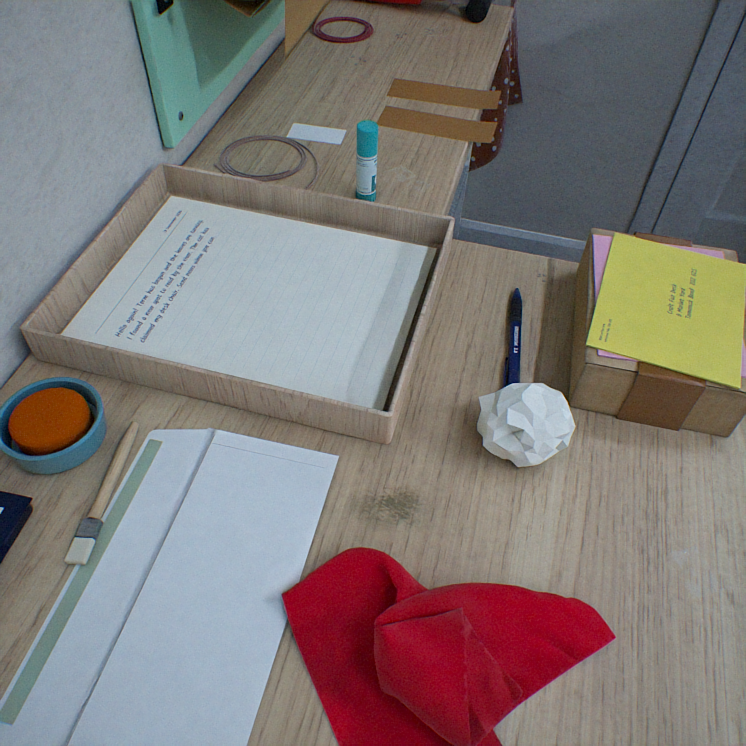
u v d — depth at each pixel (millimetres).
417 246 664
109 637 425
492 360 583
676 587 457
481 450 523
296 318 596
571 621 428
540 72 1592
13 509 466
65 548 463
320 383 550
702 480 511
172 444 519
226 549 462
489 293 637
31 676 409
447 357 584
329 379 553
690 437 537
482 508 491
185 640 422
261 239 664
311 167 762
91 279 617
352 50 947
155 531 472
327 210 679
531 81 1613
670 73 1520
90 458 509
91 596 441
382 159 776
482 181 1844
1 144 499
